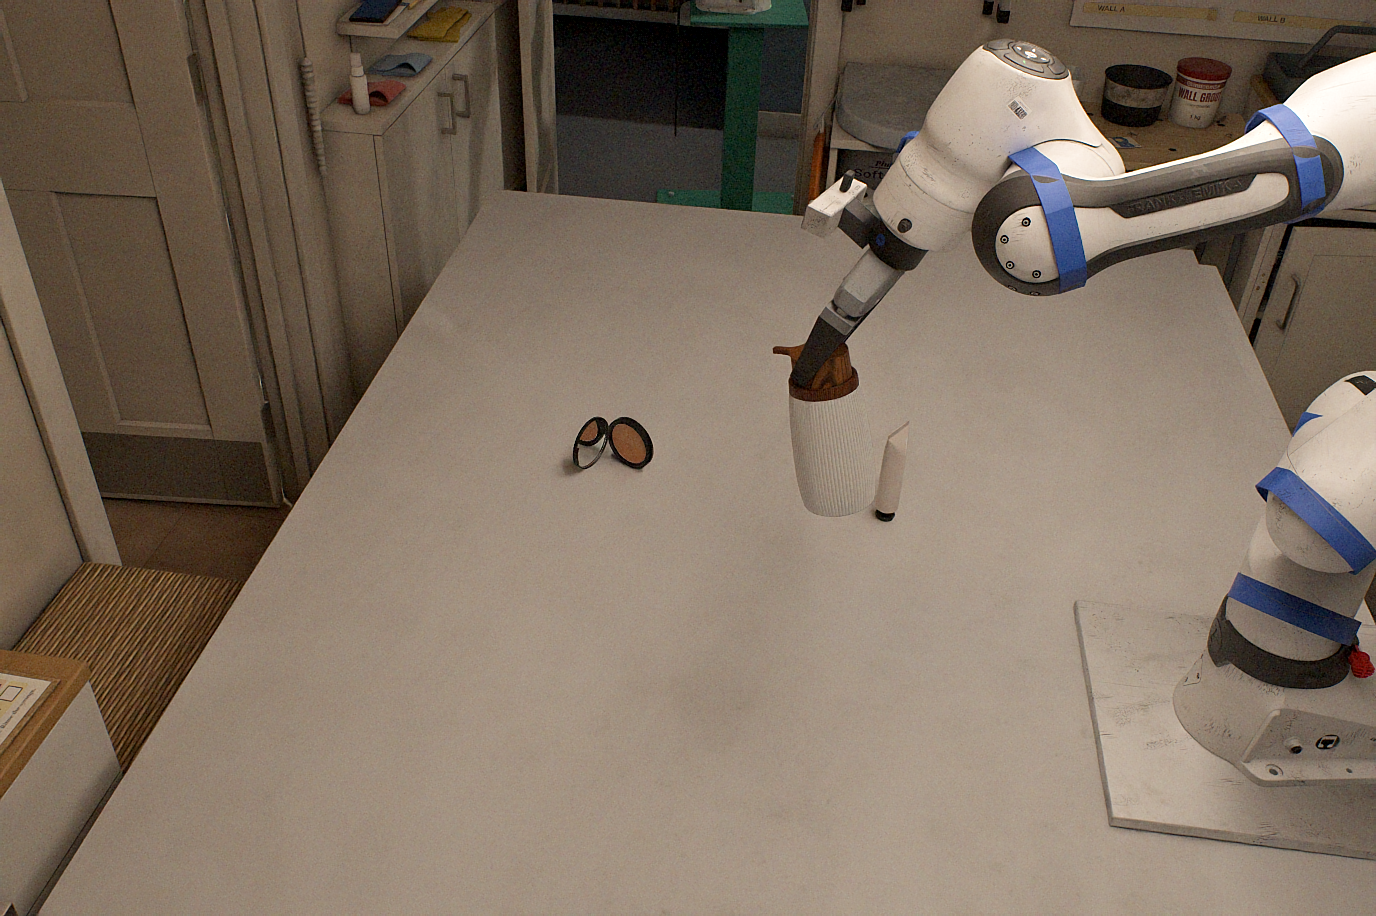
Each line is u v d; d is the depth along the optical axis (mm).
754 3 3603
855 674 1381
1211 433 1784
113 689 1637
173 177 2376
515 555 1524
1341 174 884
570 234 2228
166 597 1779
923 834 1212
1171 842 1214
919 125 2785
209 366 2629
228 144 2370
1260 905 1160
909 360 1919
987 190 1054
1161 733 1307
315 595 1456
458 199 3055
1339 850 1202
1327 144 876
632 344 1931
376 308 2750
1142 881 1177
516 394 1809
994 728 1324
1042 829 1221
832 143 2827
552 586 1481
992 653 1414
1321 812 1231
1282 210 894
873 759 1285
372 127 2497
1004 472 1693
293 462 2816
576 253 2170
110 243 2481
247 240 2489
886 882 1167
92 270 2520
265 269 2509
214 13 2209
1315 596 1161
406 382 1825
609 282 2089
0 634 1698
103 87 2289
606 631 1423
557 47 5477
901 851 1196
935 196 1051
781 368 1889
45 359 1703
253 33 2233
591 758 1275
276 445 2804
